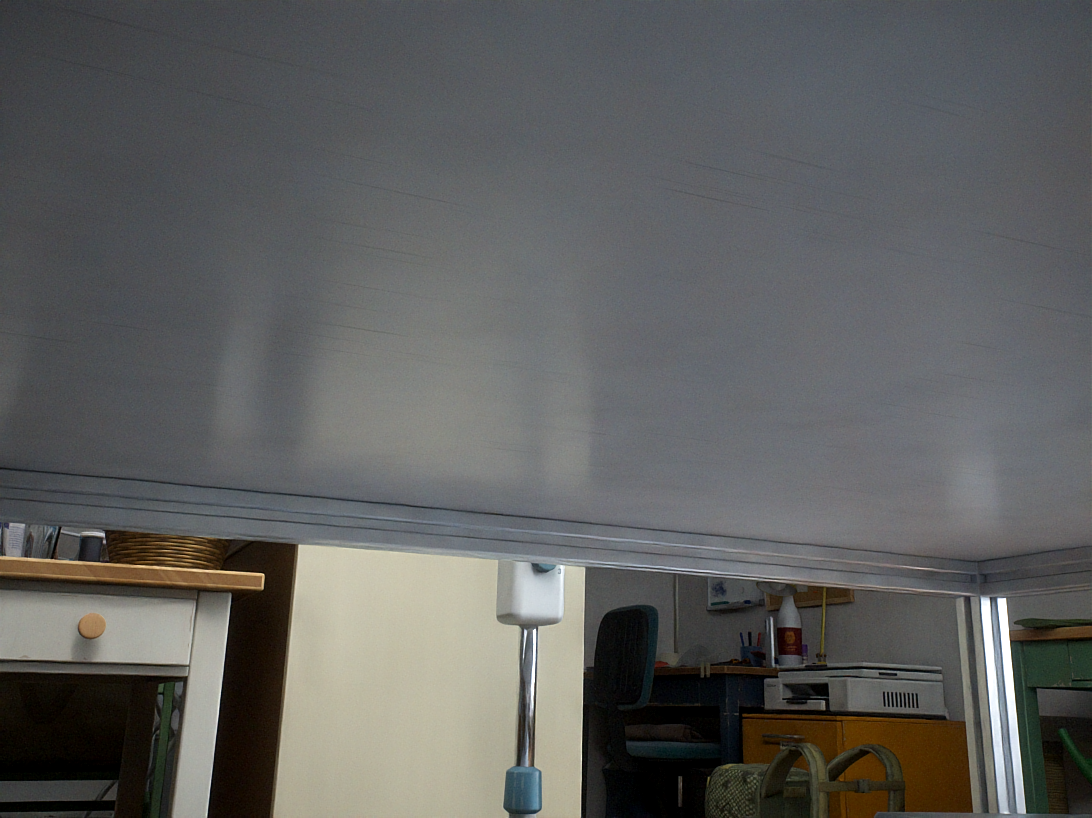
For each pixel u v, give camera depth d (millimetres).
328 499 1008
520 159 383
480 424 738
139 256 477
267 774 1450
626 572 4787
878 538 1144
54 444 828
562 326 547
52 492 931
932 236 435
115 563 1490
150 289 514
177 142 380
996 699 1242
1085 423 694
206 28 316
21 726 2080
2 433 799
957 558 1261
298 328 561
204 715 1409
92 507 932
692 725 4605
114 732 2138
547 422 728
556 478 901
